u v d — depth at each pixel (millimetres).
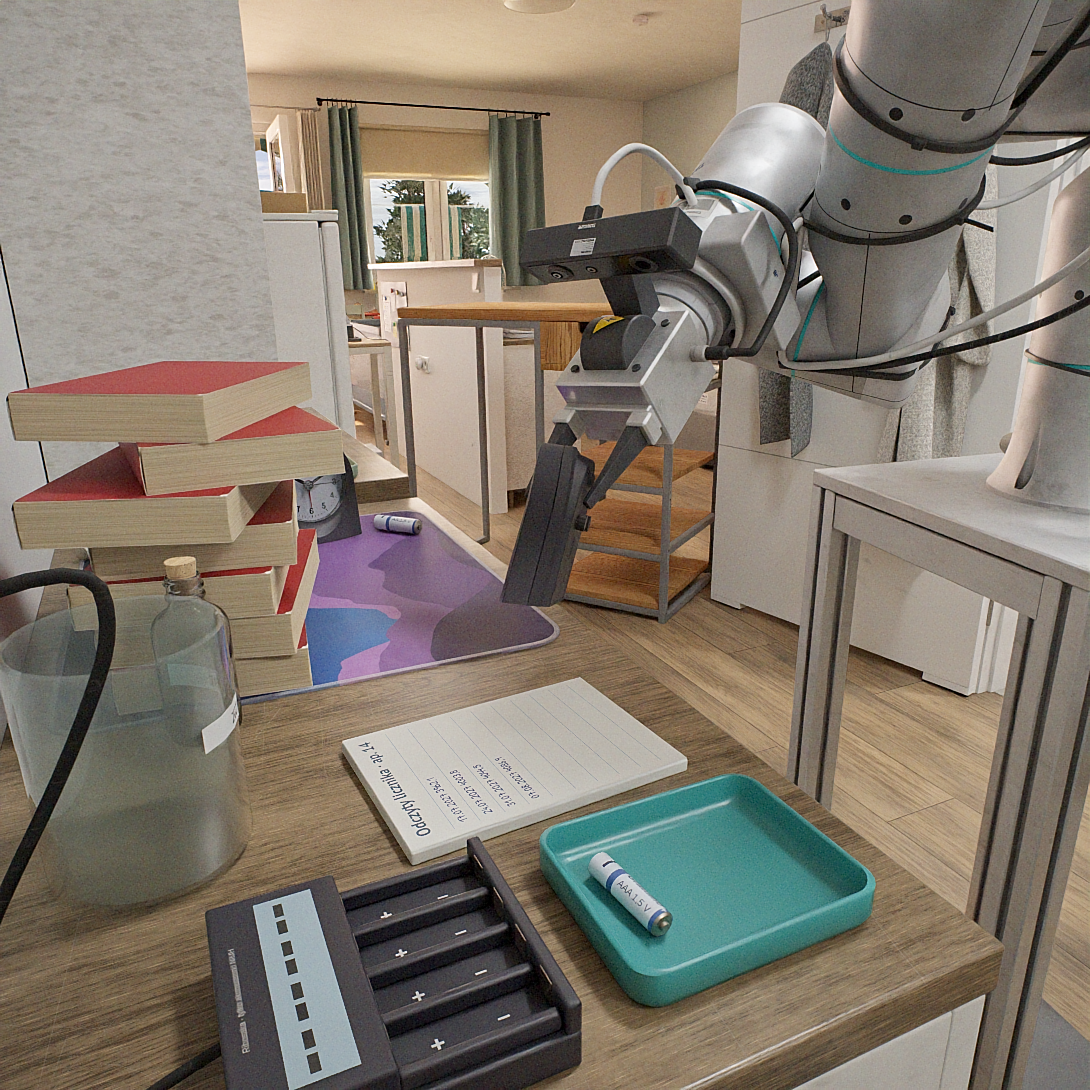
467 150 7884
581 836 367
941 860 1657
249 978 273
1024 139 742
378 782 412
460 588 679
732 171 610
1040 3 445
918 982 302
